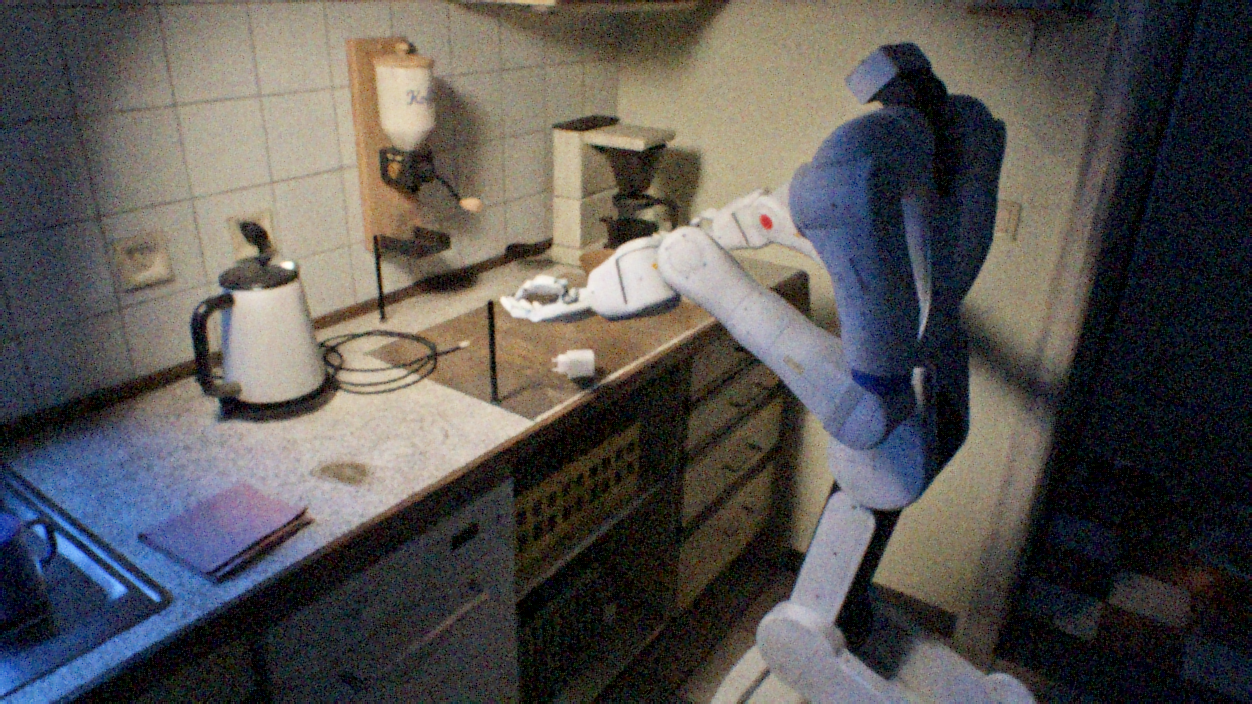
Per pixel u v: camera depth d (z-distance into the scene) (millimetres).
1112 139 1621
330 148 1585
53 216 1228
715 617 2253
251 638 1015
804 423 2259
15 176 1175
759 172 2099
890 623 1504
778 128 2032
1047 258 1775
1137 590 2390
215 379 1373
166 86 1312
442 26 1726
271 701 1048
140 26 1258
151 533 1032
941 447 1228
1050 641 2197
